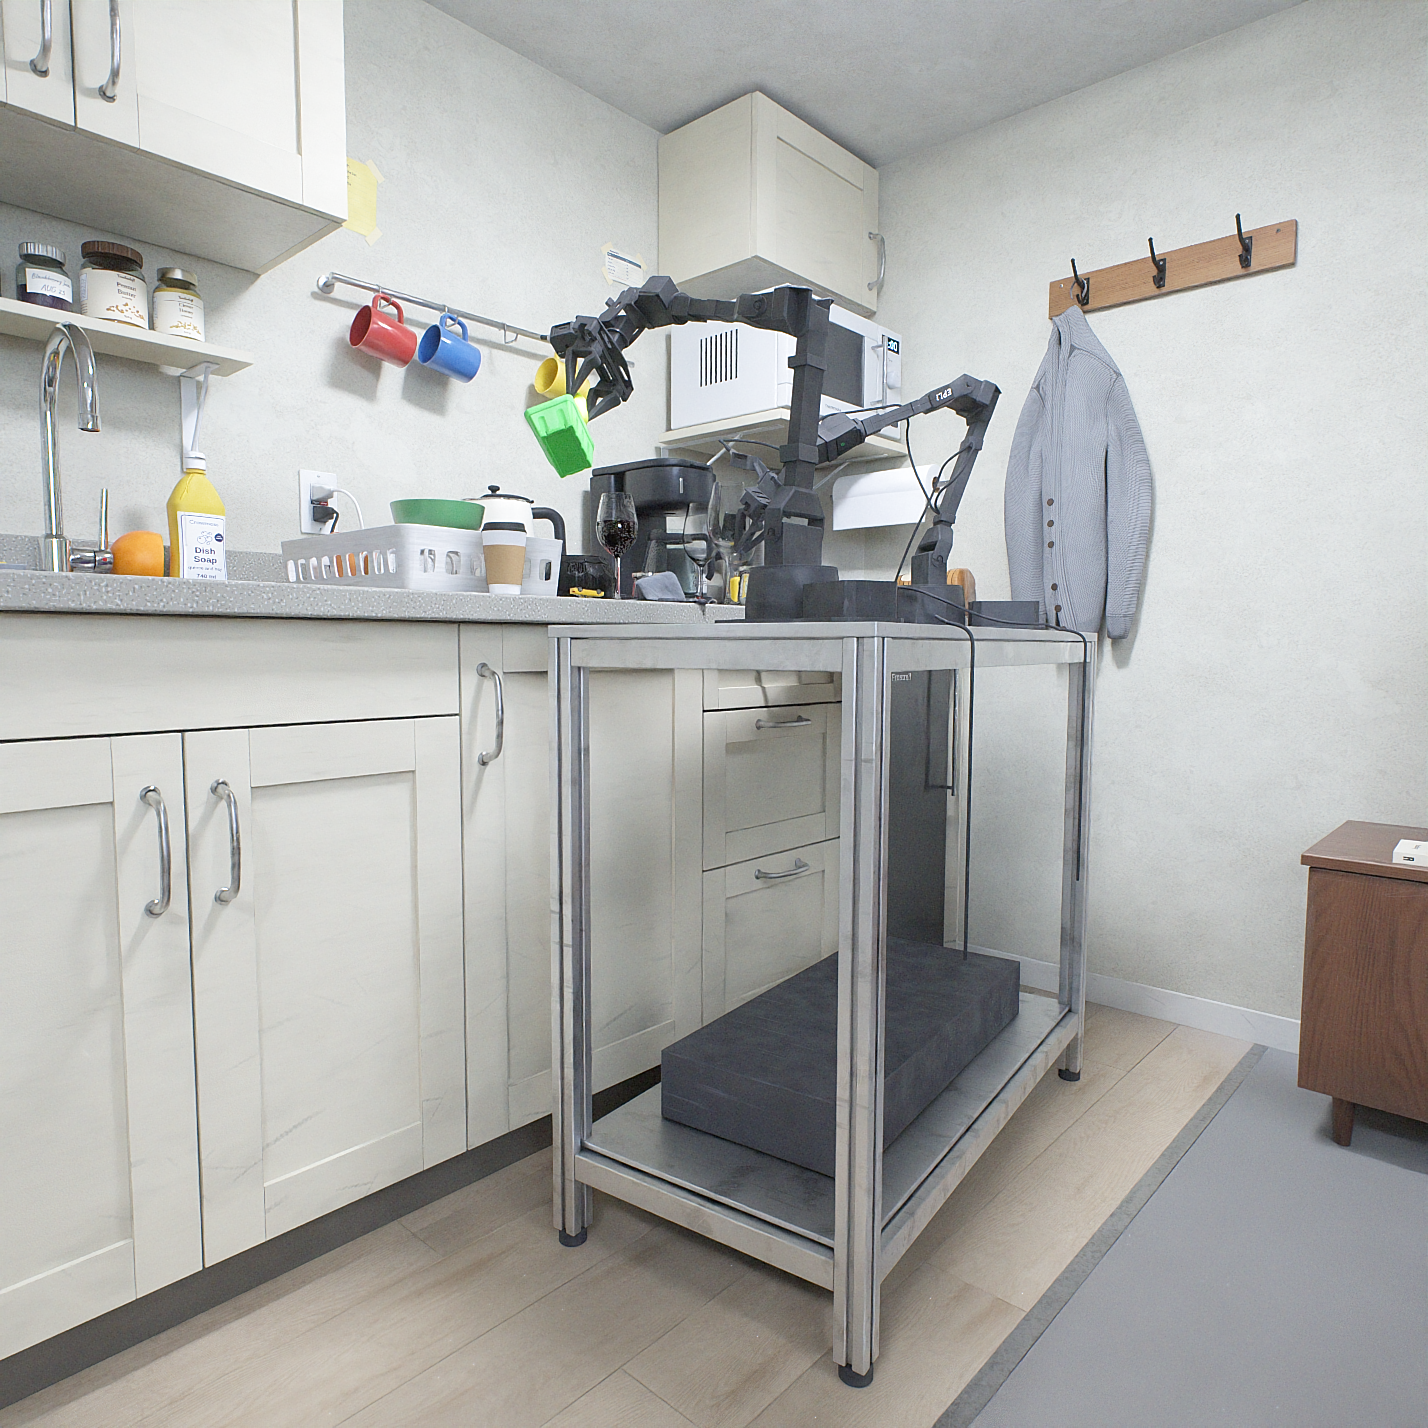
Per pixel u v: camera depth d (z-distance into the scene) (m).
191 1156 1.108
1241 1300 1.228
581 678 1.280
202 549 1.513
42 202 1.405
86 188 1.361
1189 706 2.082
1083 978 1.836
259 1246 1.247
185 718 1.078
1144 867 2.165
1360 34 1.814
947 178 2.397
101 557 1.413
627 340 1.482
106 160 1.281
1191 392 2.046
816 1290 1.244
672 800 1.675
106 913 1.037
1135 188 2.100
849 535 2.652
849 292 2.436
